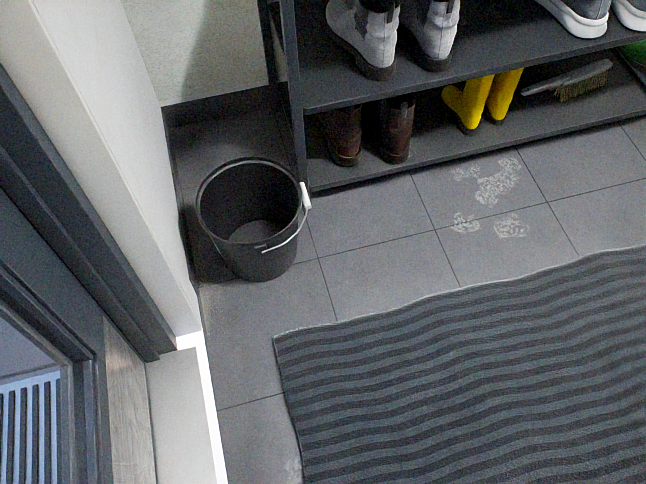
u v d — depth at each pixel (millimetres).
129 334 1149
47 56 655
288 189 1325
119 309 1060
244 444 1189
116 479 908
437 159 1479
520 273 1376
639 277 1356
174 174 1463
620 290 1338
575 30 1309
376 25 1150
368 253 1417
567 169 1533
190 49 1456
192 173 1562
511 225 1447
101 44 938
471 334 1293
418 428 1190
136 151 1017
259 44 1497
